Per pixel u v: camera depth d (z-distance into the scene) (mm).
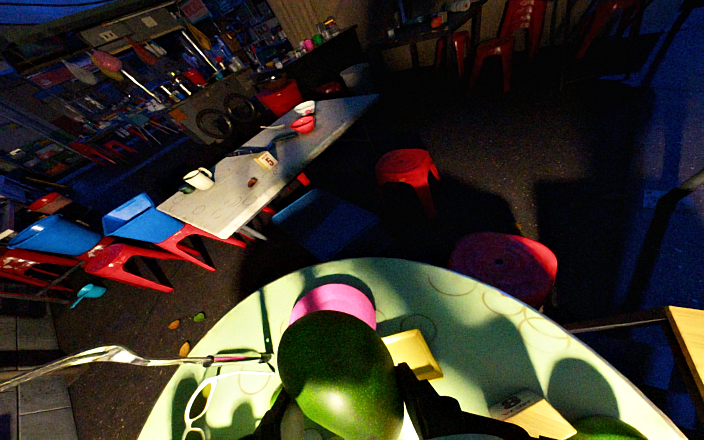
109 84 7711
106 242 1746
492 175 1479
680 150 1196
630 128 1392
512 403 275
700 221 955
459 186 1503
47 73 5398
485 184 1447
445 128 2016
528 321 354
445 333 378
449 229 1305
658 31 2013
